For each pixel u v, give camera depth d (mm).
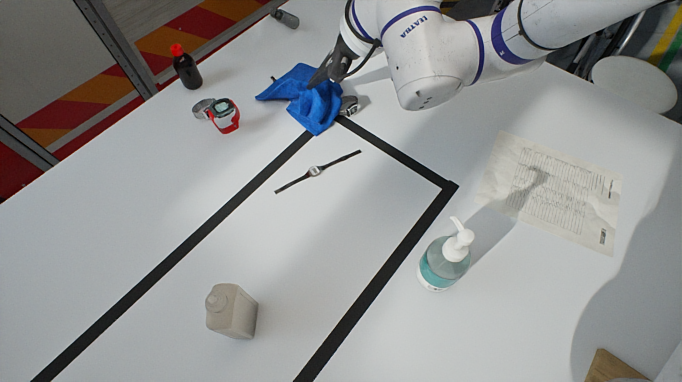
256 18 1442
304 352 599
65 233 699
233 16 1349
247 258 677
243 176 765
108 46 1058
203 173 768
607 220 722
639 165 788
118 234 699
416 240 698
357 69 610
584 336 615
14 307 630
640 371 590
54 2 899
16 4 844
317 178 765
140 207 727
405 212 727
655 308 639
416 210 730
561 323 625
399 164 784
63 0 911
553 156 797
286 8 1045
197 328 616
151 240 693
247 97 875
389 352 600
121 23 1053
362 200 740
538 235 705
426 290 651
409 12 510
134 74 1171
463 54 511
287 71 920
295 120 841
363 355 598
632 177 773
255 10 1414
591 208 735
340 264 673
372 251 686
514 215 725
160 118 841
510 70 549
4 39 864
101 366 586
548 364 594
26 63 927
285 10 1041
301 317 626
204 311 630
